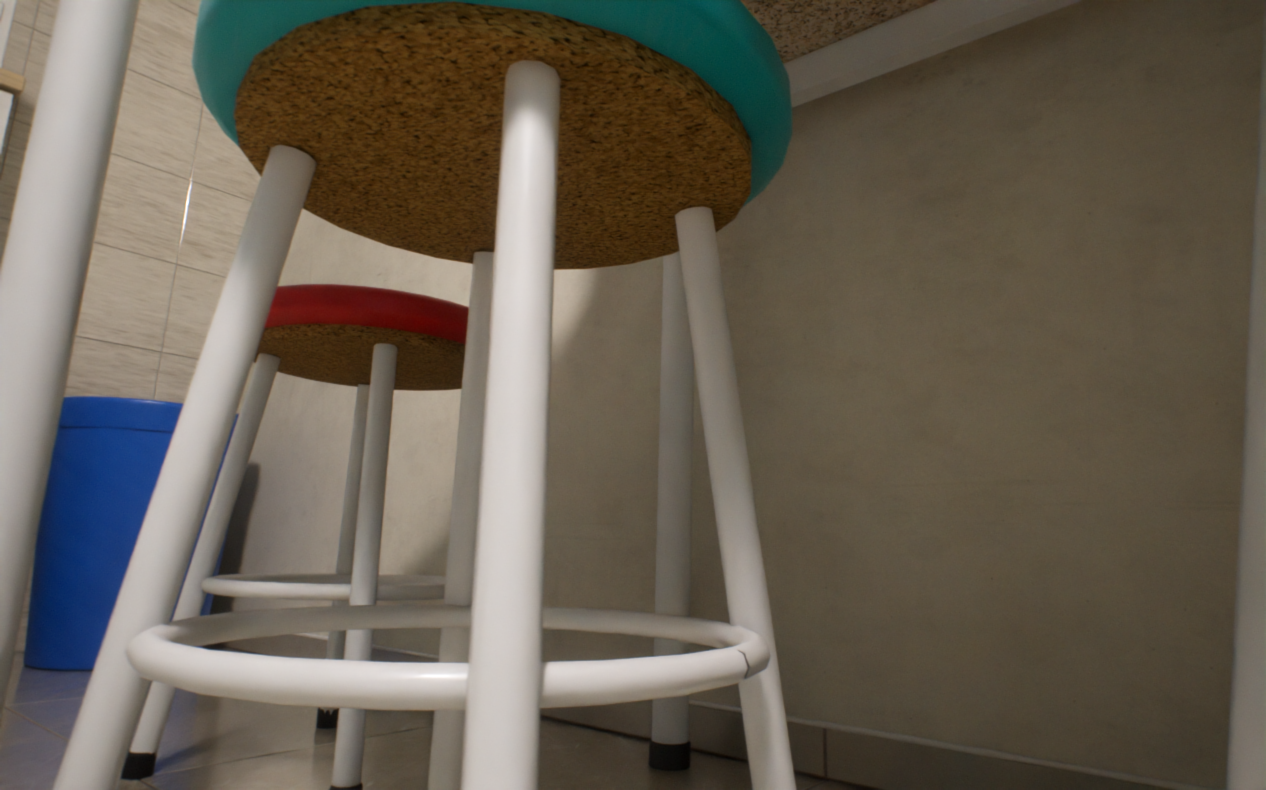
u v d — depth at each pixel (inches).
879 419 31.64
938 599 28.90
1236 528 23.80
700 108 13.54
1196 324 25.43
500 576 9.49
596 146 14.91
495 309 10.91
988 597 27.83
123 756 12.76
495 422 10.26
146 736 28.16
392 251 57.88
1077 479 26.76
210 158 71.28
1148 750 24.14
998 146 30.65
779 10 30.67
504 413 10.23
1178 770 23.59
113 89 18.43
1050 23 30.26
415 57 12.34
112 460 51.41
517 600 9.41
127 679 12.76
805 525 32.82
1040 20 30.53
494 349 10.68
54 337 16.86
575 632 39.73
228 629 15.17
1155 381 25.85
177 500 13.42
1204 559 24.15
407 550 49.92
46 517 51.56
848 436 32.35
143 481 51.89
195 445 13.67
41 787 26.62
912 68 33.65
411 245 20.10
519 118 11.93
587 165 15.66
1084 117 28.82
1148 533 25.19
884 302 32.45
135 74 67.29
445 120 14.14
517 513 9.78
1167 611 24.49
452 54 12.24
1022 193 29.72
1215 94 26.30
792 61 33.62
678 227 17.48
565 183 16.45
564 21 12.03
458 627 19.43
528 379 10.44
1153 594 24.80
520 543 9.66
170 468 13.54
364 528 27.53
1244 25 26.14
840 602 31.24
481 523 9.87
